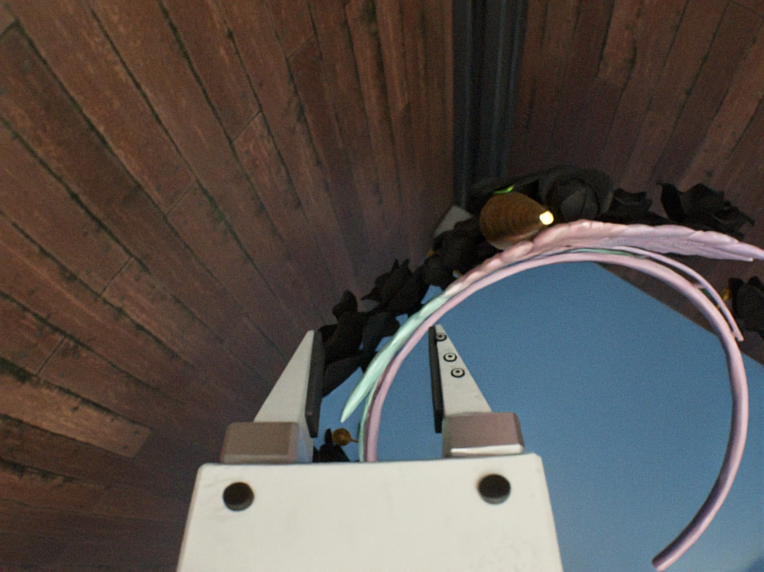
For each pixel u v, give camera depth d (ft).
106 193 0.533
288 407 0.462
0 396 0.528
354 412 1.406
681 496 1.226
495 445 0.403
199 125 0.596
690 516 1.203
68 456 0.676
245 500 0.347
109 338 0.644
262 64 0.627
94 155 0.496
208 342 0.842
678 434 1.286
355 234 1.090
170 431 0.875
